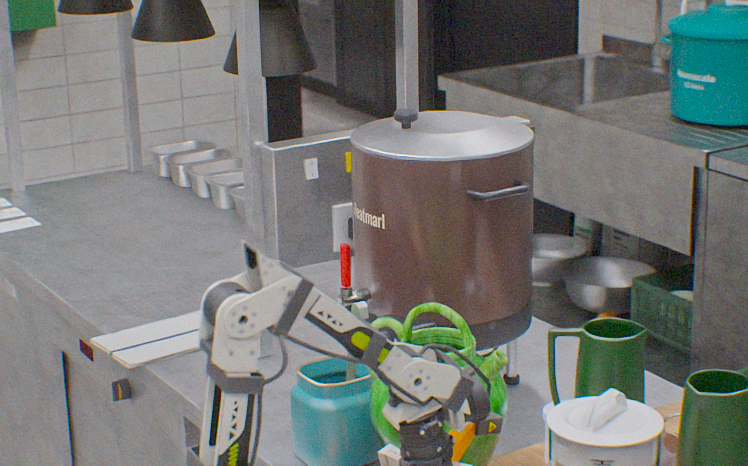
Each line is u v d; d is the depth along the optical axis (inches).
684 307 173.79
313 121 324.89
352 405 86.76
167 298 116.78
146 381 104.25
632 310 181.97
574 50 215.40
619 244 200.96
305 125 321.52
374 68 323.71
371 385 87.75
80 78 195.22
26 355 129.82
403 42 104.55
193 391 99.51
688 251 160.64
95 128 198.04
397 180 91.66
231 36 205.01
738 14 164.77
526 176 93.96
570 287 187.33
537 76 202.01
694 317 162.64
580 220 208.22
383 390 82.33
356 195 95.18
